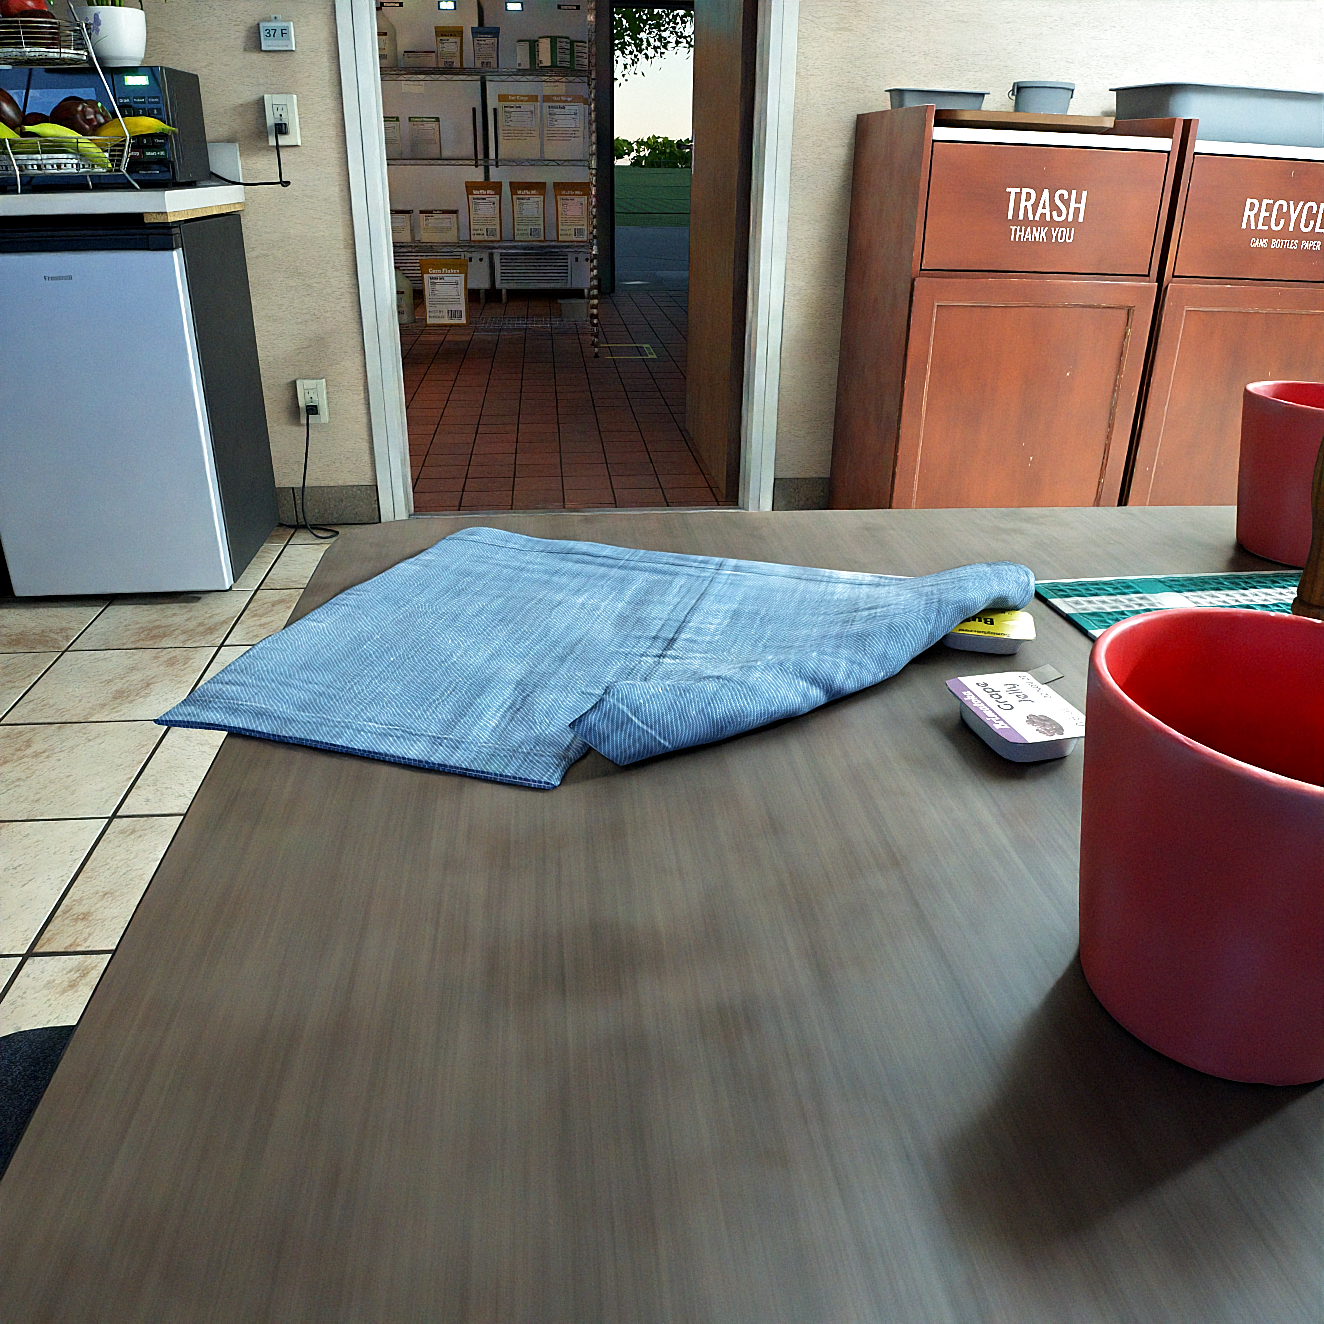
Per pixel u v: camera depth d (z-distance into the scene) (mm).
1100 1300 213
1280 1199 234
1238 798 224
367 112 2593
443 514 3130
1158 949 258
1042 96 2584
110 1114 252
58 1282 212
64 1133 246
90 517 2364
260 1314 208
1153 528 687
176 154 2343
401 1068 268
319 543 2898
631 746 397
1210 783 228
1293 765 306
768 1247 225
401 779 394
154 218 2099
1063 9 2674
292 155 2627
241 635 2335
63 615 2422
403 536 646
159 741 1910
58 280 2147
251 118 2580
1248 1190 237
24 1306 206
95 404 2261
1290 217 2414
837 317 2955
